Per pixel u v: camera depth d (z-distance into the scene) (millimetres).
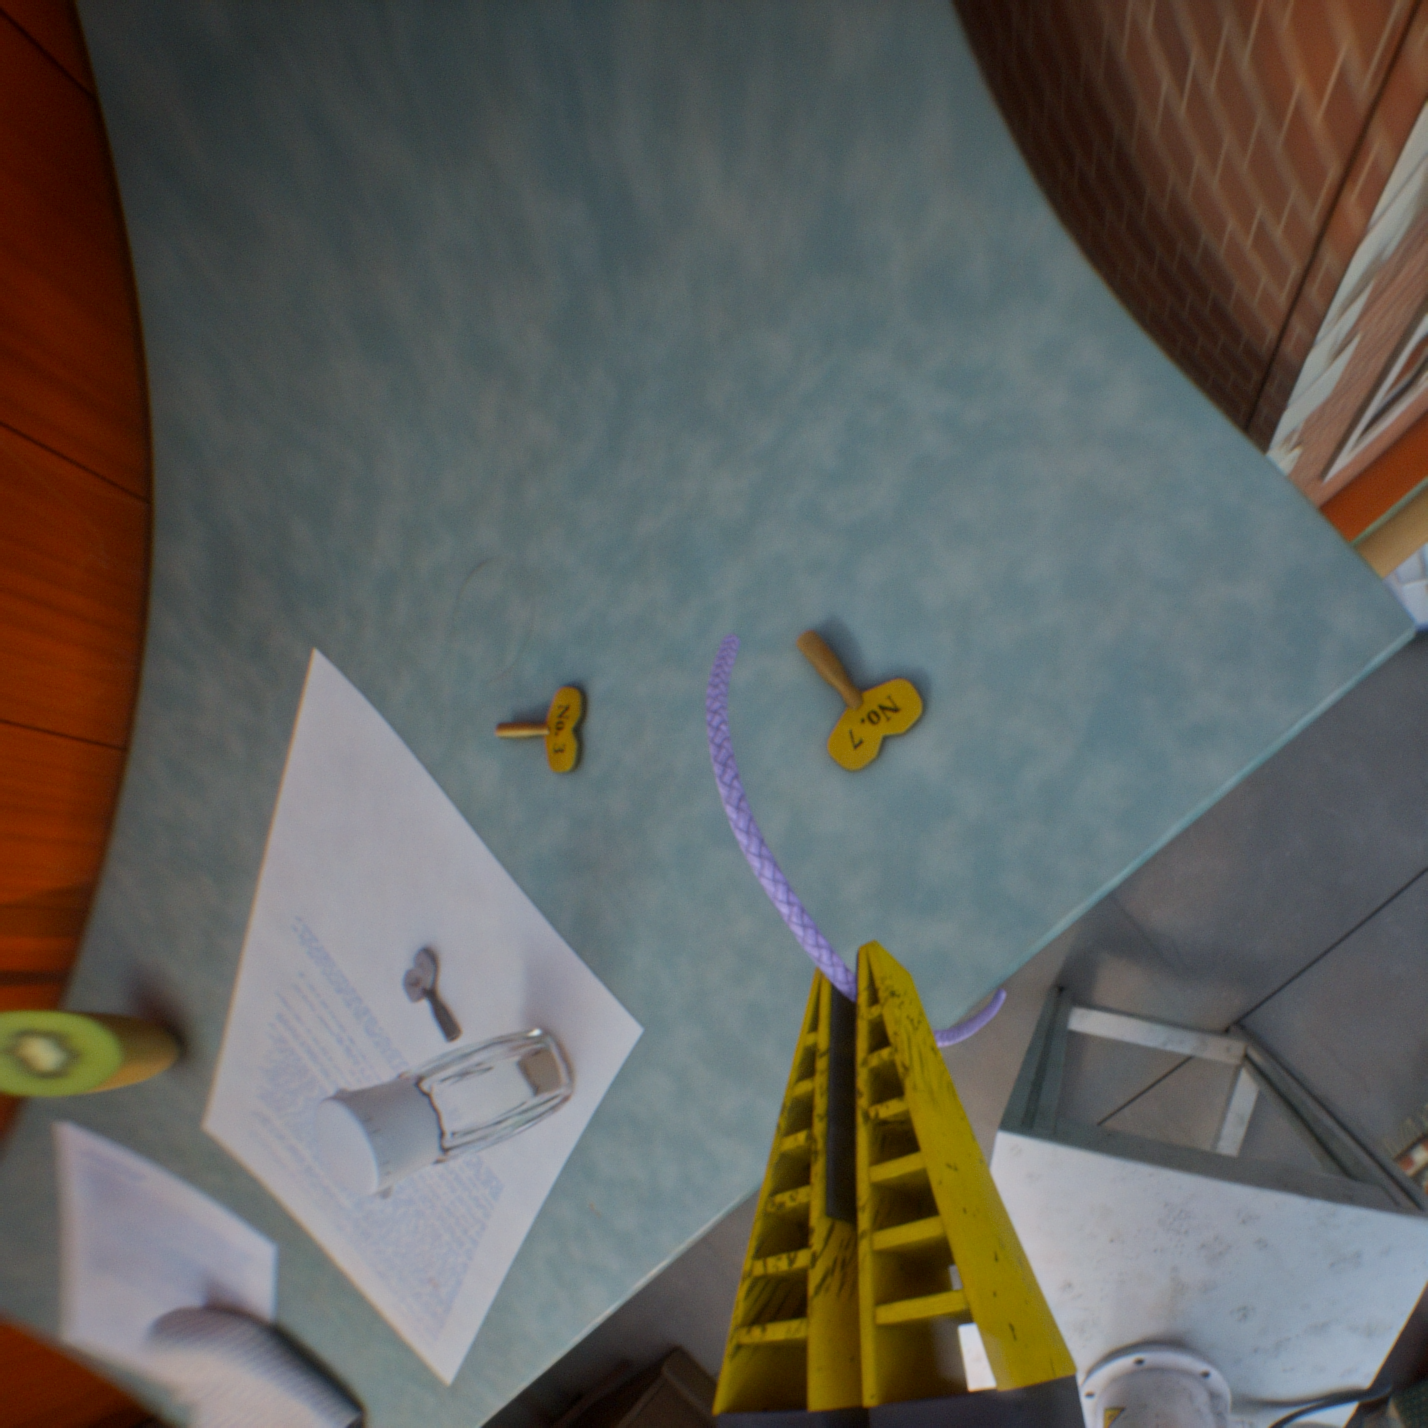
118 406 222
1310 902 904
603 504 188
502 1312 313
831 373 162
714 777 205
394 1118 165
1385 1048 928
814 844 204
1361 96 129
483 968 249
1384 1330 391
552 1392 1606
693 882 216
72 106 198
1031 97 186
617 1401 1435
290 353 200
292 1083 317
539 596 202
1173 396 146
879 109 145
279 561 225
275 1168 348
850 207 150
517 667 212
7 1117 399
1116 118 168
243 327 202
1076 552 165
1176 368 144
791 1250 94
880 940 207
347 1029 289
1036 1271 435
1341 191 139
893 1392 70
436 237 179
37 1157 404
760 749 200
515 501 195
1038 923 195
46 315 210
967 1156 93
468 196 174
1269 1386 420
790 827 204
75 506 231
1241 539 154
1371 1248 379
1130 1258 418
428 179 175
